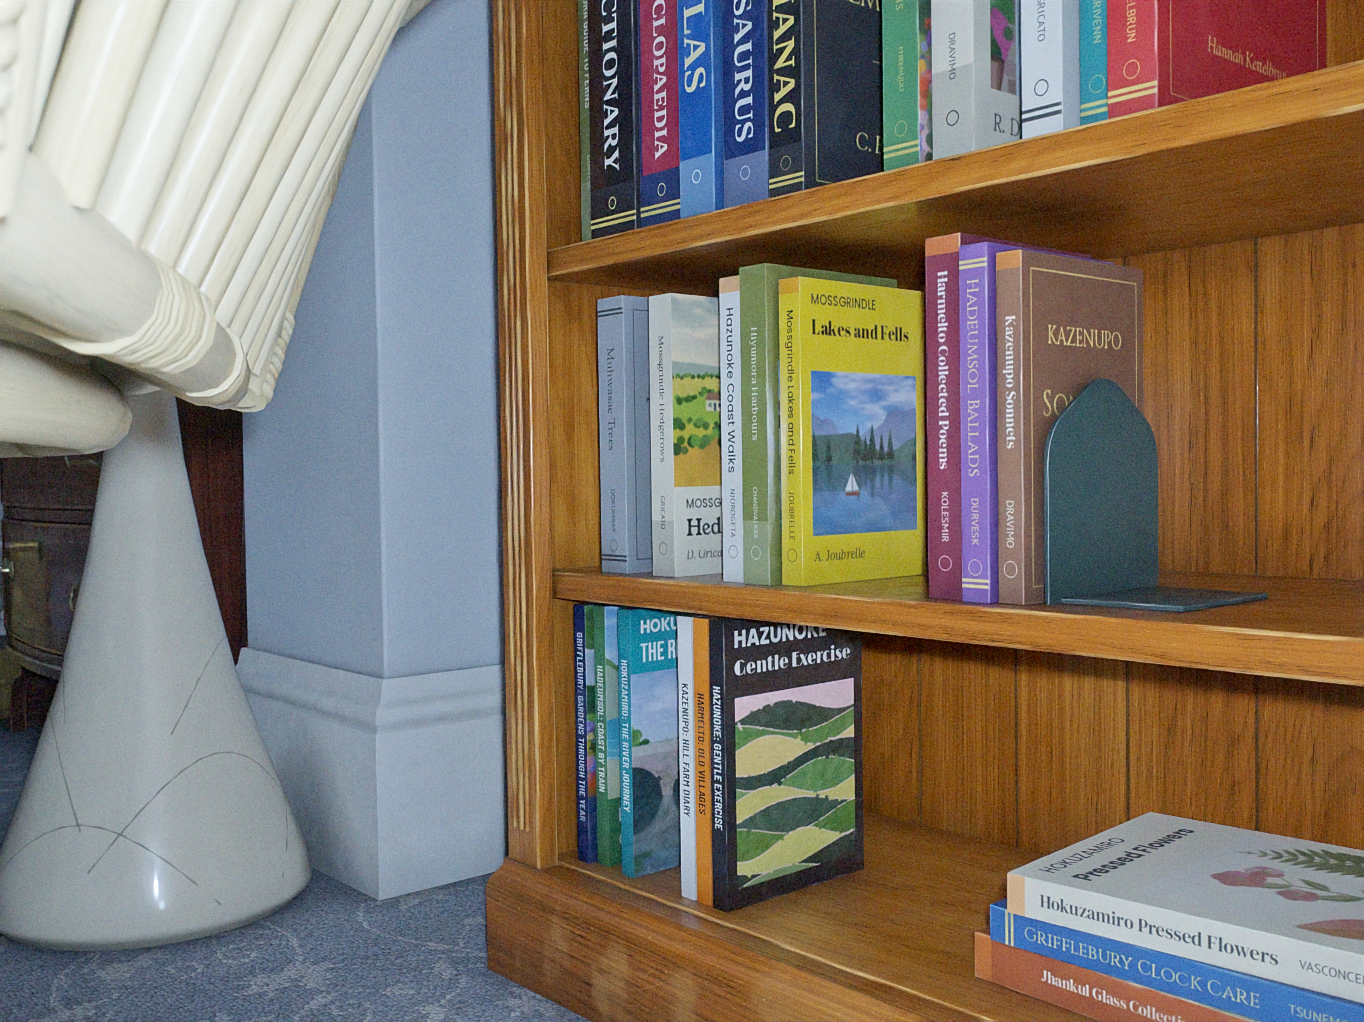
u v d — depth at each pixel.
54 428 0.333
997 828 1.008
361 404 1.200
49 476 1.669
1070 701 0.957
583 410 1.009
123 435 0.443
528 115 0.947
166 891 1.053
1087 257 0.789
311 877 1.225
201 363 0.344
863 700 1.107
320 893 1.178
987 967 0.737
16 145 0.157
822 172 0.802
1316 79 0.548
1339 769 0.815
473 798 1.218
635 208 0.910
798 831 0.900
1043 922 0.703
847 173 0.816
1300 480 0.827
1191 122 0.589
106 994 0.955
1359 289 0.797
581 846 0.974
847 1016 0.724
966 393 0.702
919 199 0.706
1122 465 0.732
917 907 0.863
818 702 0.912
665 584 0.873
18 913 1.053
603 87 0.933
